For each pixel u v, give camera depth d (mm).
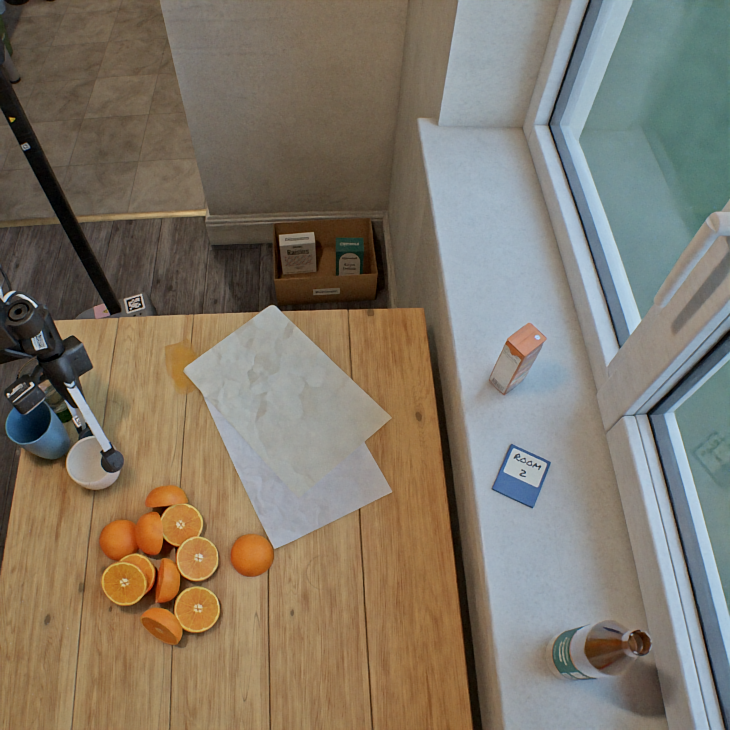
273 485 1072
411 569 1011
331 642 949
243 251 2256
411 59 1487
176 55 1583
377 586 995
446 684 922
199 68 1626
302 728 883
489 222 1070
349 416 1141
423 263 1446
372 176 2038
